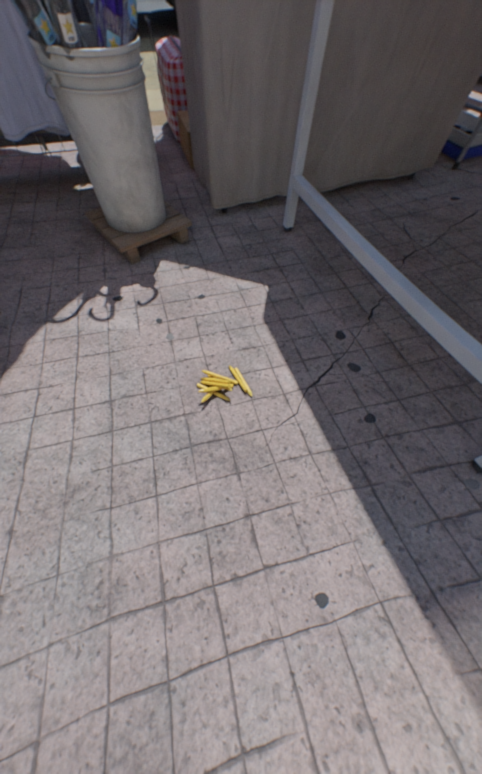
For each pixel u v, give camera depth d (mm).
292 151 1385
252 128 1285
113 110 990
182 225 1329
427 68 1319
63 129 1347
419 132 1483
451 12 1223
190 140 1747
